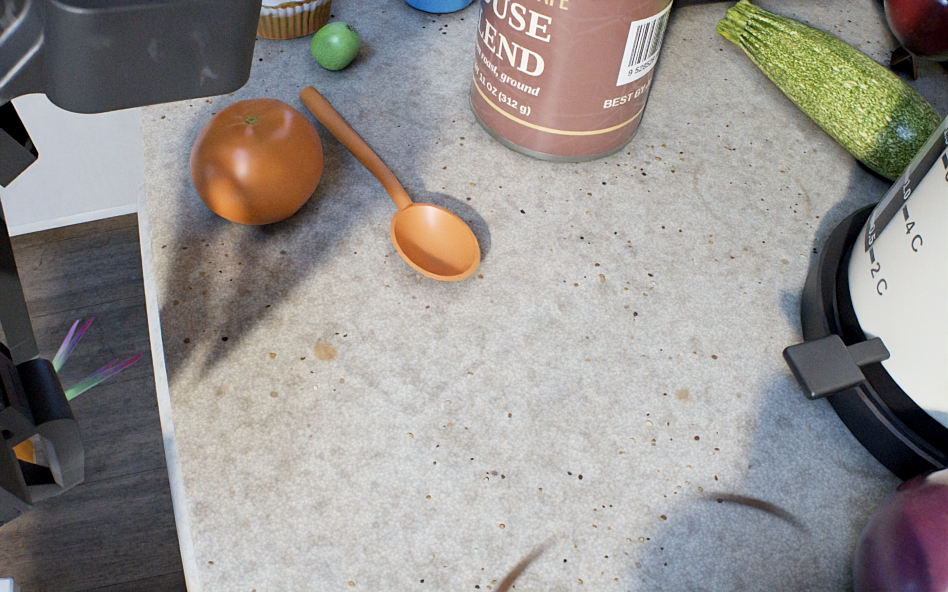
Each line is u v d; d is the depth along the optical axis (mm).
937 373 320
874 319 348
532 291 399
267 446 339
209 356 363
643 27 396
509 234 420
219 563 307
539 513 330
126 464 1302
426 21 530
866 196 462
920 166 328
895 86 442
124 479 1286
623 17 385
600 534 326
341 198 427
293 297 387
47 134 1315
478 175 445
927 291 316
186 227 408
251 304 382
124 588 1176
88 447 1313
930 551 257
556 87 417
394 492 331
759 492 341
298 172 385
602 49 398
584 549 322
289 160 380
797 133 492
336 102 474
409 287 395
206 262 396
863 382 333
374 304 388
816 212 450
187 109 463
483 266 406
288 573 307
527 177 447
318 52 476
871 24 586
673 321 394
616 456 348
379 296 391
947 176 305
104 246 1577
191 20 162
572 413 360
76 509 1245
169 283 386
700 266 417
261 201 382
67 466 218
